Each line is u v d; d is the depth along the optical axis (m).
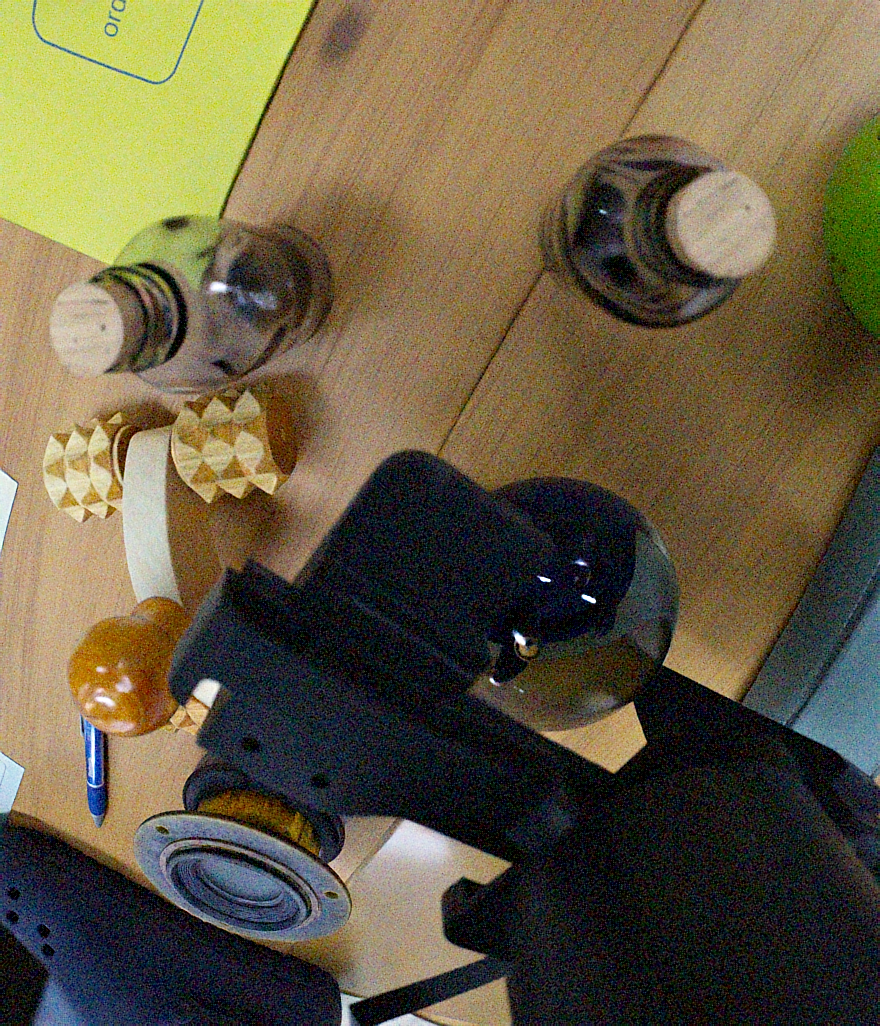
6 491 0.211
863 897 0.056
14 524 0.218
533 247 0.172
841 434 0.187
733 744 0.091
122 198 0.167
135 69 0.151
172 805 0.278
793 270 0.169
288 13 0.145
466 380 0.188
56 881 0.279
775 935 0.051
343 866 0.286
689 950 0.053
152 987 0.269
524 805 0.082
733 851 0.063
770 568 0.208
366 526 0.087
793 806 0.071
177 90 0.154
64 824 0.299
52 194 0.166
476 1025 0.372
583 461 0.196
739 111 0.152
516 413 0.191
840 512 0.198
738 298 0.173
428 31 0.149
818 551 0.204
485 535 0.089
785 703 0.195
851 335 0.174
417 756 0.077
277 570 0.218
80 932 0.267
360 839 0.276
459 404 0.191
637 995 0.052
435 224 0.171
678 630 0.219
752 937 0.052
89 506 0.183
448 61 0.152
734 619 0.216
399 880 0.288
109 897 0.291
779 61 0.145
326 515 0.208
